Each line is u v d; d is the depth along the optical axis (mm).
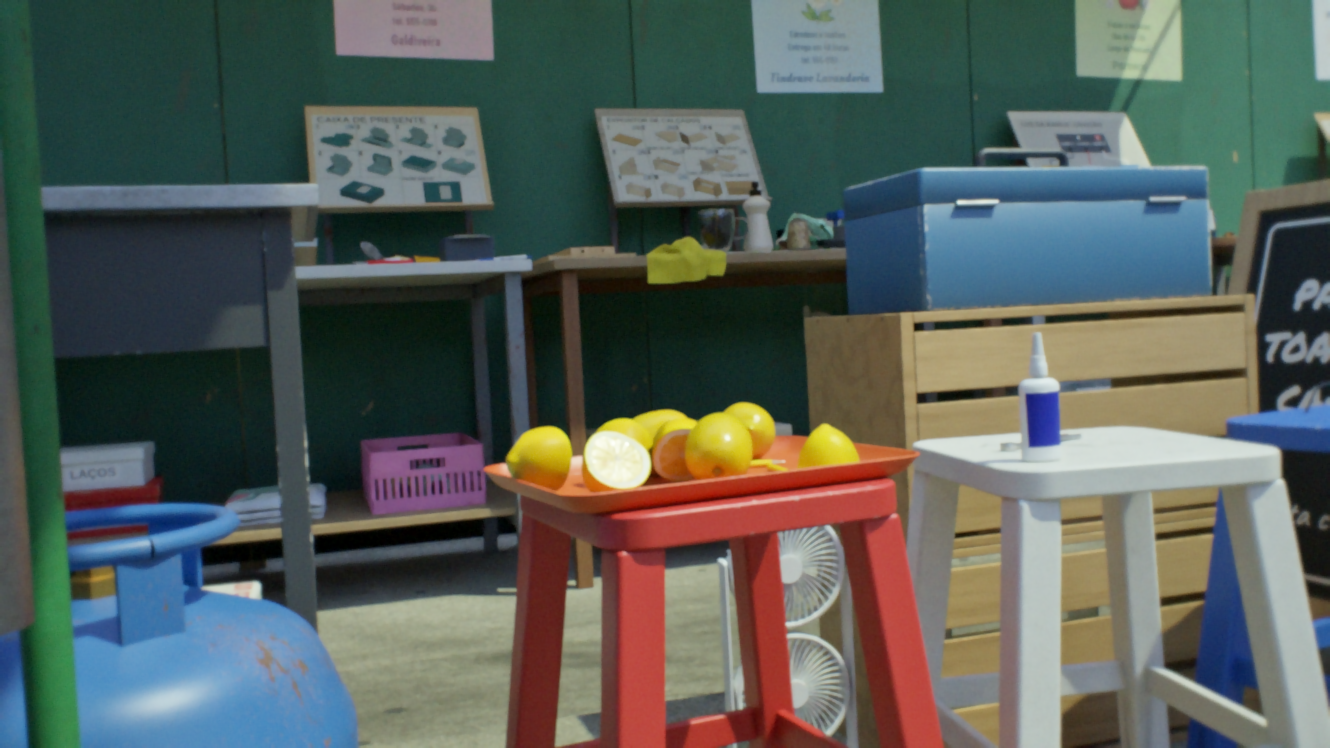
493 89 3188
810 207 3488
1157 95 3869
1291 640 1096
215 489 2988
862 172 3539
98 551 757
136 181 2917
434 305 3150
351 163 2936
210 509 908
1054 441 1107
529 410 3147
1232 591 1377
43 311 586
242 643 807
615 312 3307
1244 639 1390
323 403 3066
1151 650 1368
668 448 1056
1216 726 1240
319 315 3059
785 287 3468
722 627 1430
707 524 944
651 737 918
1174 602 1735
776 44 3443
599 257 2611
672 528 931
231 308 1081
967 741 1187
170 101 2937
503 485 1085
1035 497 1065
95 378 2897
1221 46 3946
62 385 2874
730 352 3418
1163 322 1531
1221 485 1089
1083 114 3716
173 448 2955
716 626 2258
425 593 2677
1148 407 1526
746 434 1013
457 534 3182
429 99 3135
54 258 1035
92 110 2883
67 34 2862
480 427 3107
